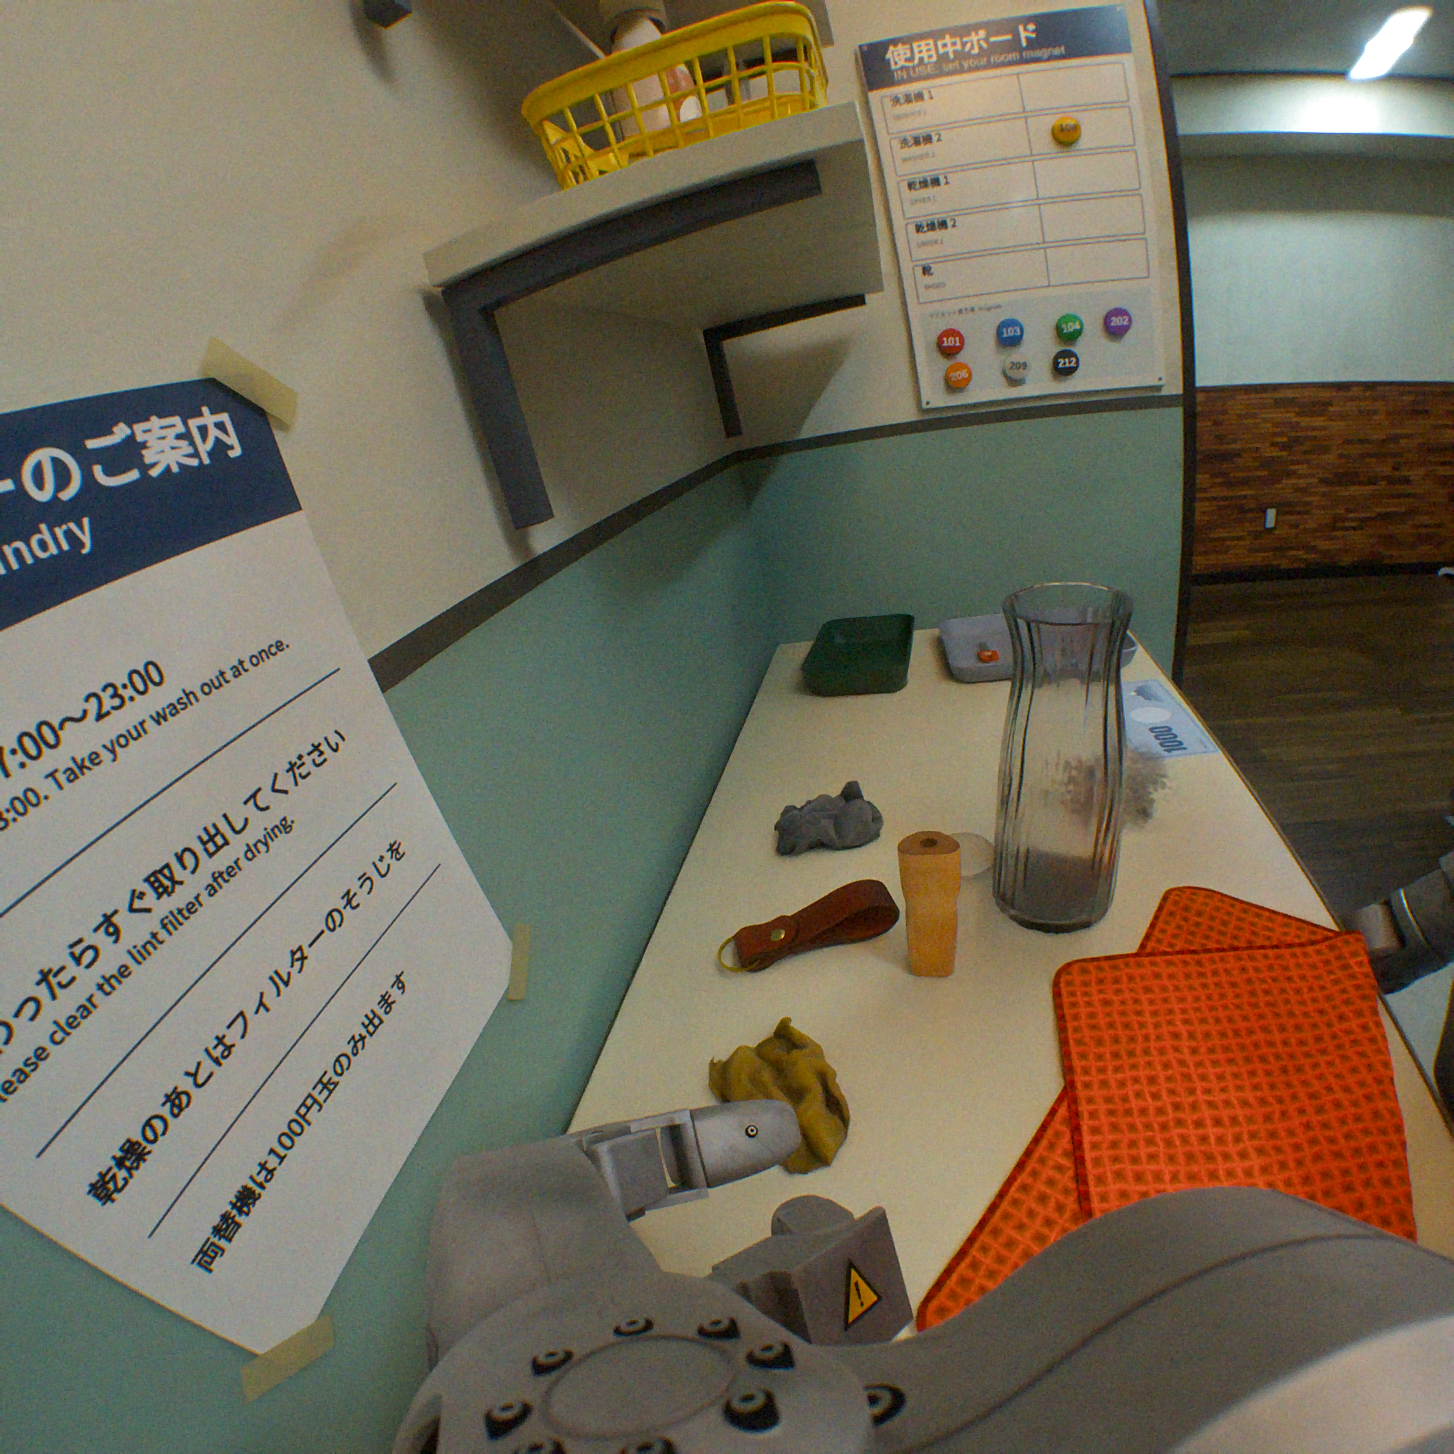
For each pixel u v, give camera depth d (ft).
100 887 0.466
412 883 0.863
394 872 0.832
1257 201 6.388
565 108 0.792
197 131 0.497
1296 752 5.477
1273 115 5.010
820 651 2.632
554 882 1.223
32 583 0.416
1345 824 4.518
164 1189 0.465
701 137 0.856
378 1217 0.713
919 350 2.268
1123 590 2.590
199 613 0.579
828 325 2.326
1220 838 1.326
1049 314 2.075
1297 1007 0.909
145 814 0.516
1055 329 2.099
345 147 0.711
